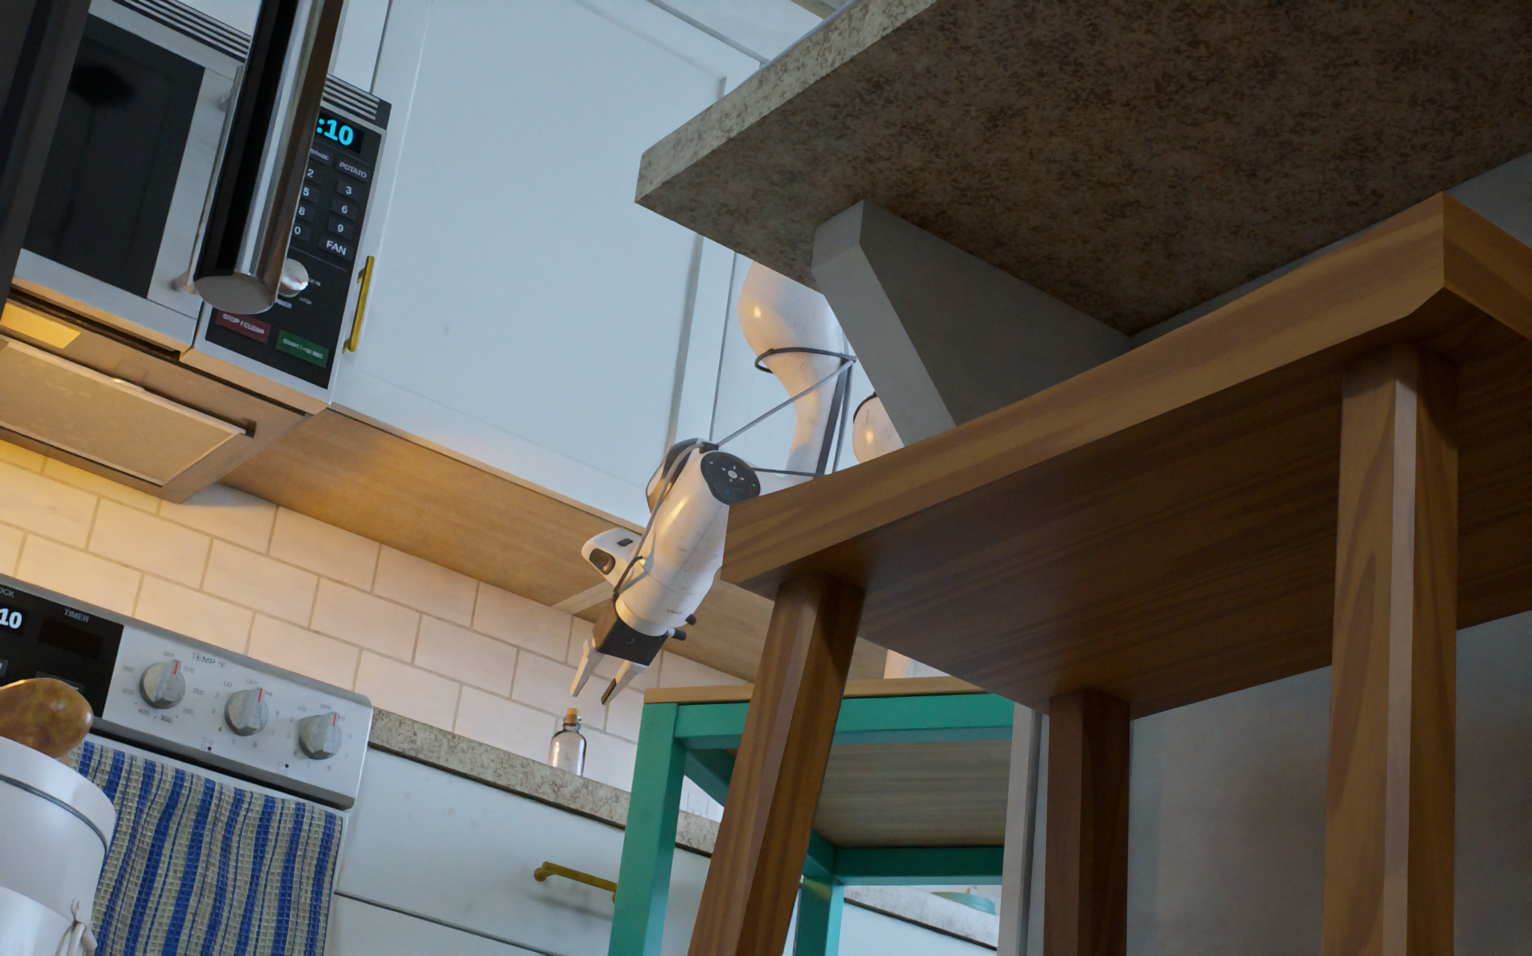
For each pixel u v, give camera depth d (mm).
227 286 446
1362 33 1181
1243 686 1190
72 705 1613
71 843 1566
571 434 3010
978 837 2487
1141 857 1317
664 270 3180
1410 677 802
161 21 2717
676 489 2446
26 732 1604
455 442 2891
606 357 3079
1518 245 887
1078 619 1137
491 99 3086
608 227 3143
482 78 3087
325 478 2999
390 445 2891
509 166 3072
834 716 1105
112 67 2673
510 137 3087
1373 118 1243
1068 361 1433
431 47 3051
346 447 2910
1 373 2698
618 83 3225
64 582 2883
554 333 3039
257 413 2732
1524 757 1131
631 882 2160
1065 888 1190
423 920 2337
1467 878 1133
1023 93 1258
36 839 1532
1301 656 1147
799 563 1115
